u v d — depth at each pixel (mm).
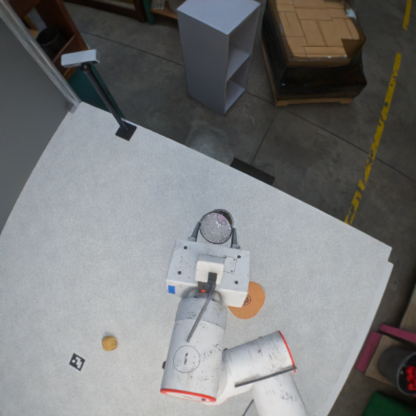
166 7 1922
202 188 932
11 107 723
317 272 881
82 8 2137
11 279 872
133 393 808
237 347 457
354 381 1580
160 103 1930
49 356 825
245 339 843
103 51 2028
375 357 1460
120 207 920
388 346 1471
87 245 896
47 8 841
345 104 1936
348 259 888
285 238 901
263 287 873
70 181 937
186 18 1217
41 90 807
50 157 955
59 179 939
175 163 948
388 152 1868
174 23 2076
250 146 1868
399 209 1790
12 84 684
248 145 1869
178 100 1934
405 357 1241
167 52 2016
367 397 1555
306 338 842
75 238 900
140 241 899
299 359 829
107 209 919
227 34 1161
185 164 947
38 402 791
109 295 867
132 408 798
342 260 887
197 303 403
